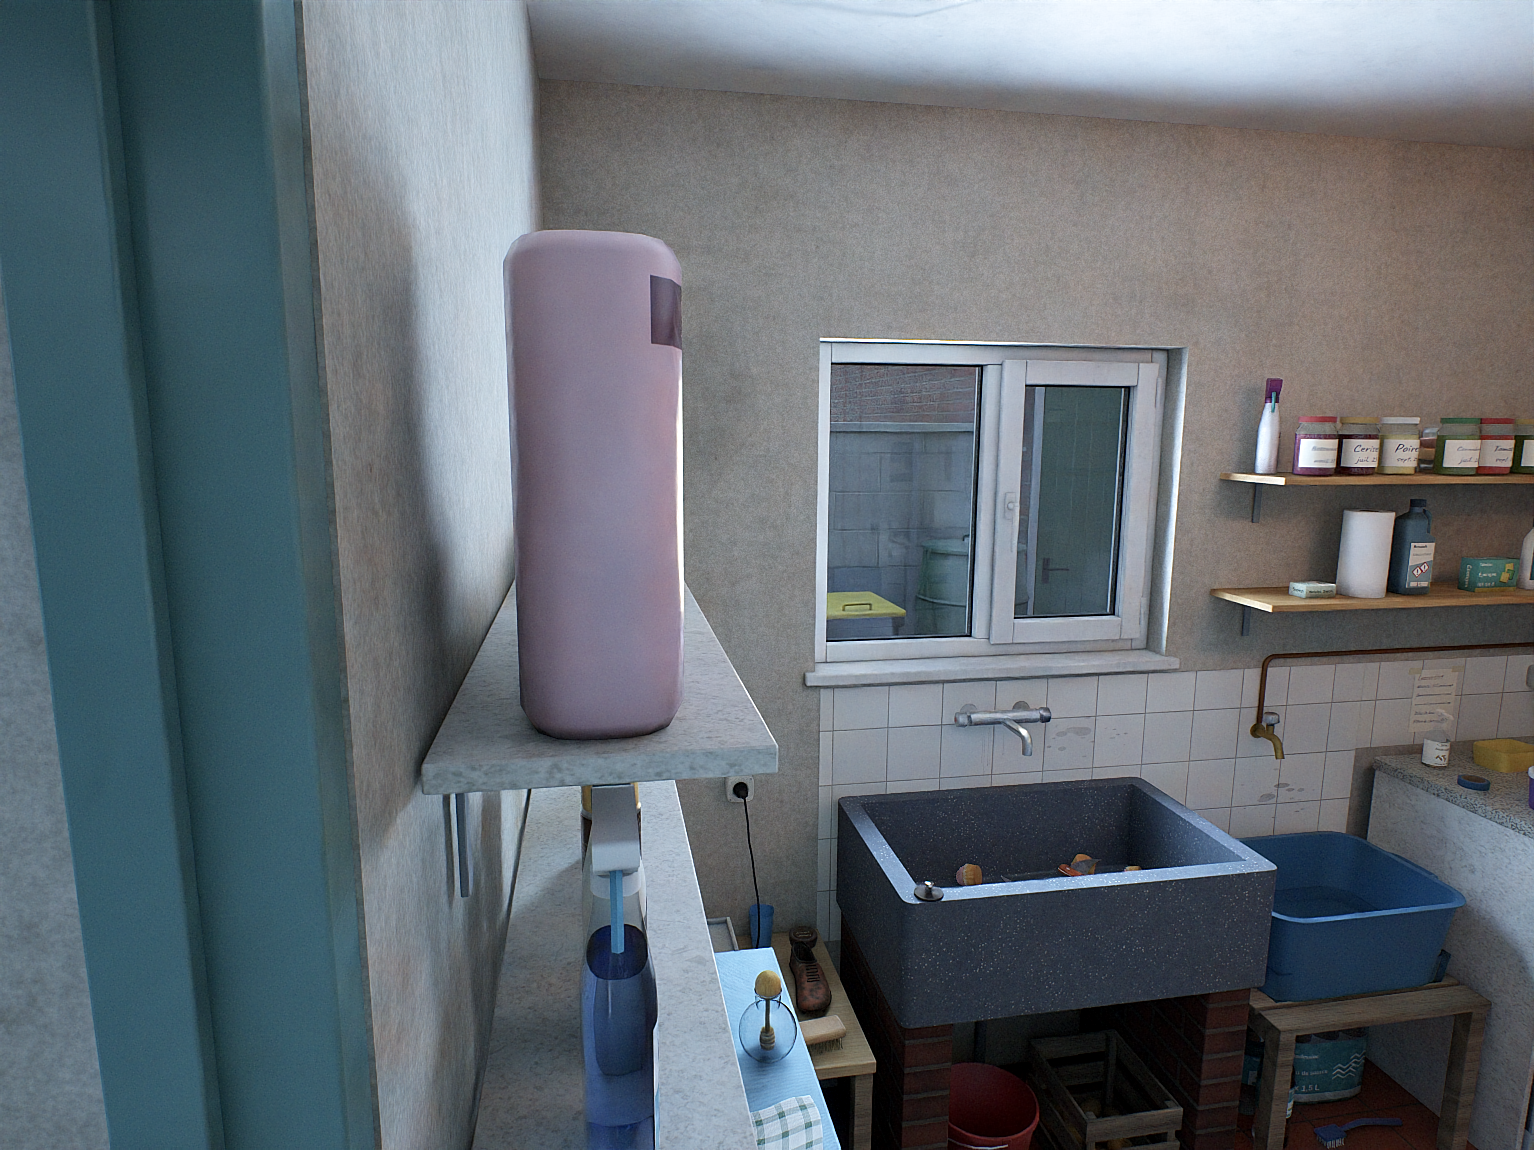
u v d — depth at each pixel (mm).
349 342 396
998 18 1724
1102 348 2466
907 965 1919
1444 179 2472
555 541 513
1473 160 2479
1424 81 2016
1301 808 2714
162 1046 337
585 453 505
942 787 2492
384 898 434
